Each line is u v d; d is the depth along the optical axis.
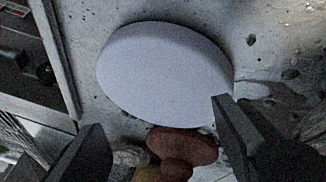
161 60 0.108
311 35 0.097
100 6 0.115
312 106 0.132
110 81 0.134
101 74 0.134
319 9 0.087
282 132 0.162
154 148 0.221
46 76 0.332
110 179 0.481
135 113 0.157
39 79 0.328
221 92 0.117
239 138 0.058
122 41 0.110
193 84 0.113
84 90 0.194
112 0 0.110
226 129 0.070
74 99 0.200
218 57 0.110
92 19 0.124
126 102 0.145
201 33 0.112
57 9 0.125
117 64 0.120
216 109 0.082
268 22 0.097
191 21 0.108
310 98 0.127
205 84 0.113
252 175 0.056
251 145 0.055
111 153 0.101
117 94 0.141
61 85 0.179
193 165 0.211
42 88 0.338
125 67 0.118
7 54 0.322
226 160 0.232
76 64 0.165
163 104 0.133
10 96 0.255
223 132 0.078
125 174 0.418
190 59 0.104
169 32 0.105
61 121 0.276
